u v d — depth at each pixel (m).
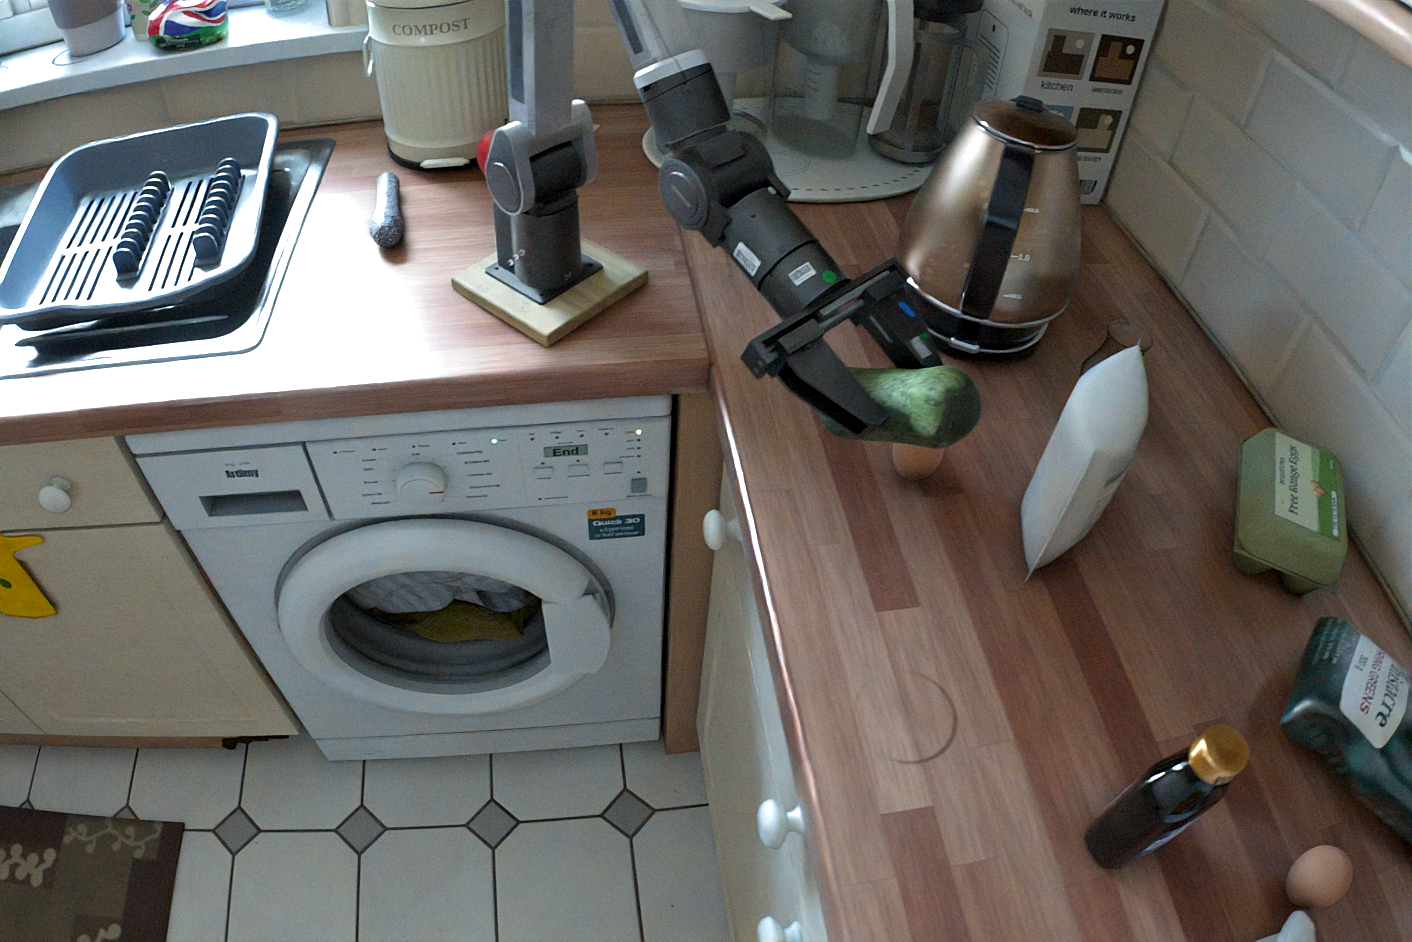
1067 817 0.538
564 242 0.851
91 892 1.215
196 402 0.784
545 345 0.846
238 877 1.283
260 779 1.412
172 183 1.058
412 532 0.972
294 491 0.968
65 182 0.996
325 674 1.134
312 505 0.947
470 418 0.883
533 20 0.677
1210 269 0.906
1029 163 0.689
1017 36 0.967
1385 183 0.634
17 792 1.322
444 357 0.834
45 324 0.829
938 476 0.752
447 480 0.948
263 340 0.845
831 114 1.125
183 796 1.371
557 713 1.385
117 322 0.874
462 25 0.957
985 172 0.740
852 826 0.536
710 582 1.126
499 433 0.908
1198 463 0.776
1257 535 0.647
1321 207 0.722
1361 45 0.627
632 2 0.586
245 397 0.790
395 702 1.212
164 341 0.851
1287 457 0.687
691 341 0.863
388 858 1.338
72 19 1.014
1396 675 0.524
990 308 0.744
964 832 0.532
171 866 1.273
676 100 0.606
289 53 1.075
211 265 0.920
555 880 1.335
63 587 0.994
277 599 1.083
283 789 1.404
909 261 0.832
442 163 1.049
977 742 0.578
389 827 1.378
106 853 1.269
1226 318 0.888
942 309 0.818
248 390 0.794
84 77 1.026
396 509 0.971
